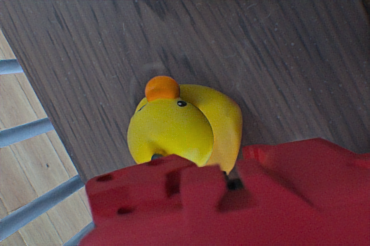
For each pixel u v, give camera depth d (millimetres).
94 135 163
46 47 160
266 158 50
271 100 132
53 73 162
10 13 162
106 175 55
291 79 128
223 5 129
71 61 157
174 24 137
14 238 1266
